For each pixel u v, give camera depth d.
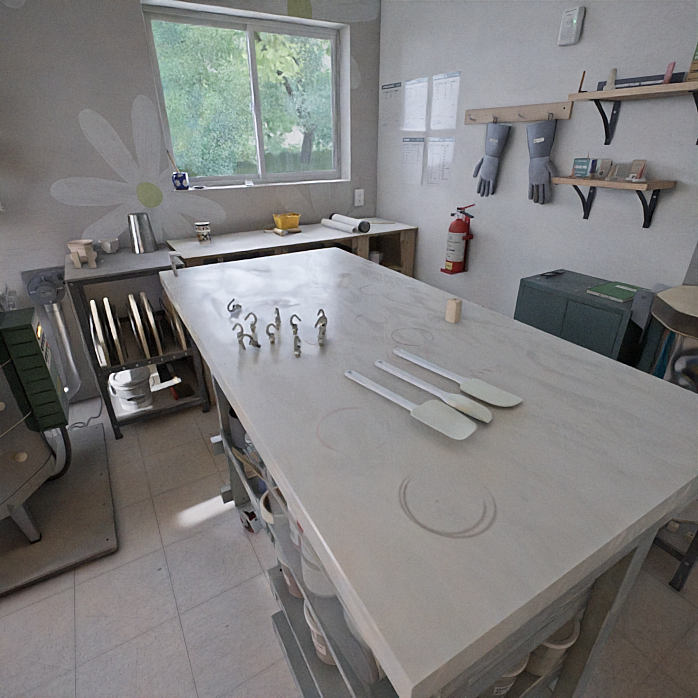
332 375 0.743
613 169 1.584
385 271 1.330
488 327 0.926
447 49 2.294
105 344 2.162
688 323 1.256
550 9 1.788
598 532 0.442
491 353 0.813
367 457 0.550
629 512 0.465
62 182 2.162
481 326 0.931
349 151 2.920
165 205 2.447
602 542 0.431
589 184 1.615
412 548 0.427
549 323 1.804
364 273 1.312
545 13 1.810
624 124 1.651
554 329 1.790
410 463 0.539
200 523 1.756
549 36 1.818
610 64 1.645
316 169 2.979
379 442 0.577
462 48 2.210
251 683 1.235
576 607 0.789
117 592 1.490
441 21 2.285
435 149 2.537
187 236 2.573
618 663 1.274
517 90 2.001
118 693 1.216
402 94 2.672
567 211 1.928
